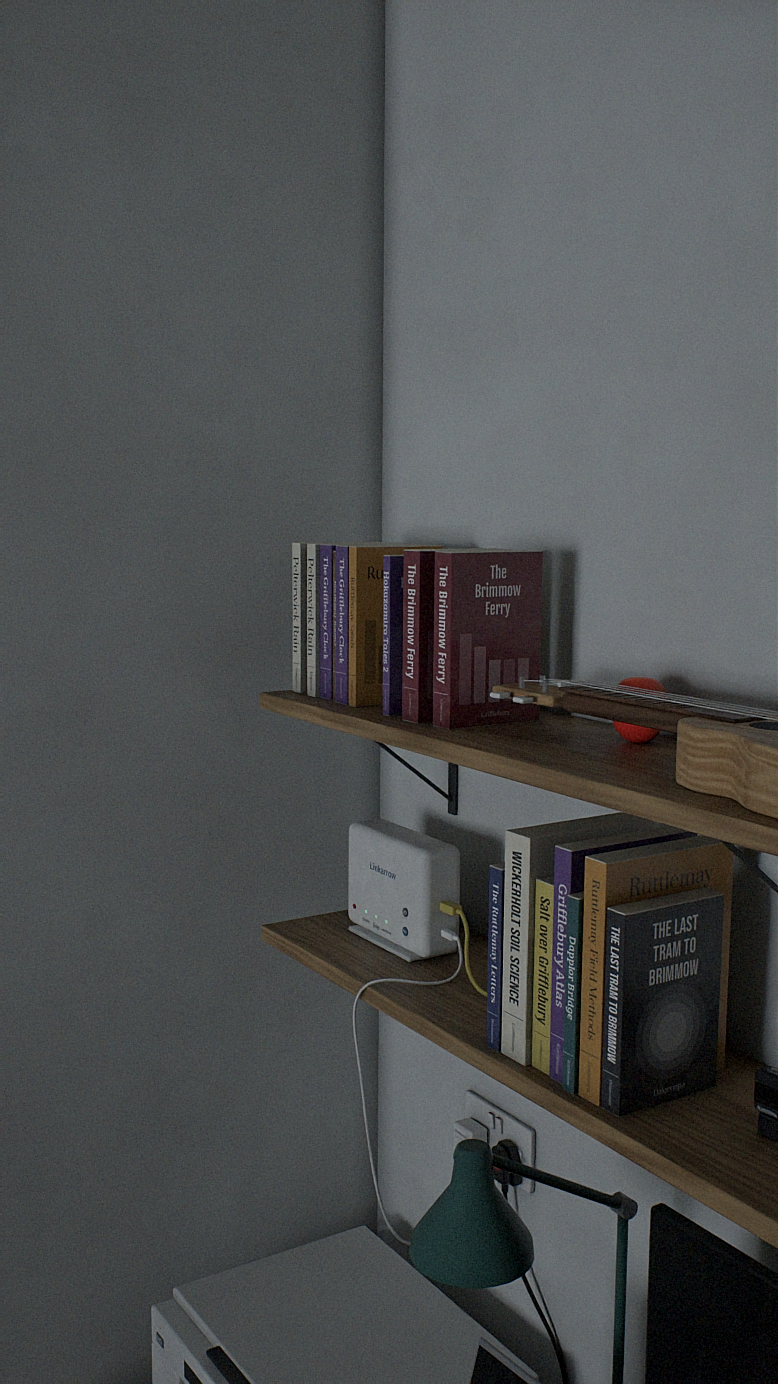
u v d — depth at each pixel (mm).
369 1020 2043
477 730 1505
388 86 1857
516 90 1627
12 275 1623
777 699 1351
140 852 1805
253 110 1765
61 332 1663
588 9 1512
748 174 1336
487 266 1699
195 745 1830
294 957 1761
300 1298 1802
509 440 1685
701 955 1302
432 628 1540
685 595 1448
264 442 1831
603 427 1539
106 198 1674
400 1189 2032
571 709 1398
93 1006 1795
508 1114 1780
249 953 1915
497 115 1661
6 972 1724
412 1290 1823
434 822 1886
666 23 1414
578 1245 1679
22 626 1682
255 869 1904
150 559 1762
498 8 1646
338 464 1897
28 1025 1749
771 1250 1408
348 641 1671
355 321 1884
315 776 1939
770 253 1320
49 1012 1763
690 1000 1302
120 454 1723
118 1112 1834
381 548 1658
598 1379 1664
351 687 1670
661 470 1465
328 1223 2047
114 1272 1860
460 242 1743
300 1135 2000
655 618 1489
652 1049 1281
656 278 1452
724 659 1407
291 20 1778
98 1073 1811
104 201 1673
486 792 1778
